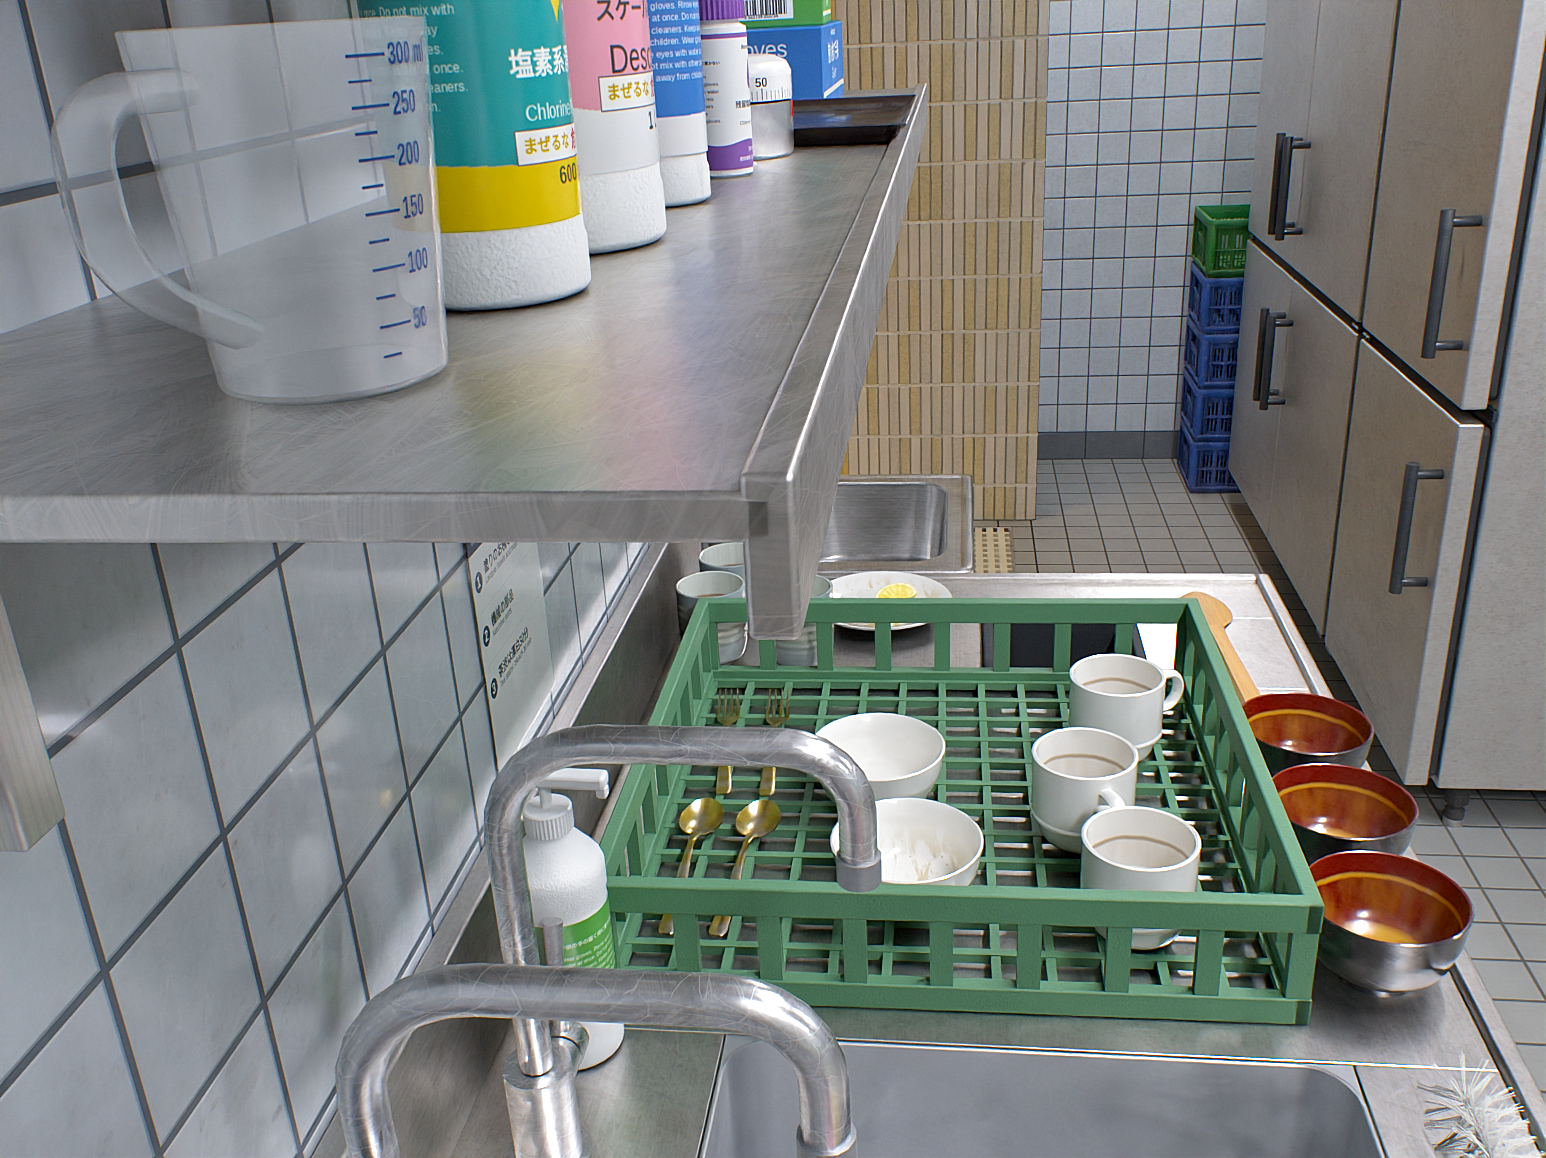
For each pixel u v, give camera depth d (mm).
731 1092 950
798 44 1200
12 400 394
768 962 975
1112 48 4220
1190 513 4213
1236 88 4220
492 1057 947
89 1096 542
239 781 654
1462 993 962
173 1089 600
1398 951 916
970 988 963
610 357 406
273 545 686
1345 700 3092
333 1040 754
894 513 2156
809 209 666
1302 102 3325
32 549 507
